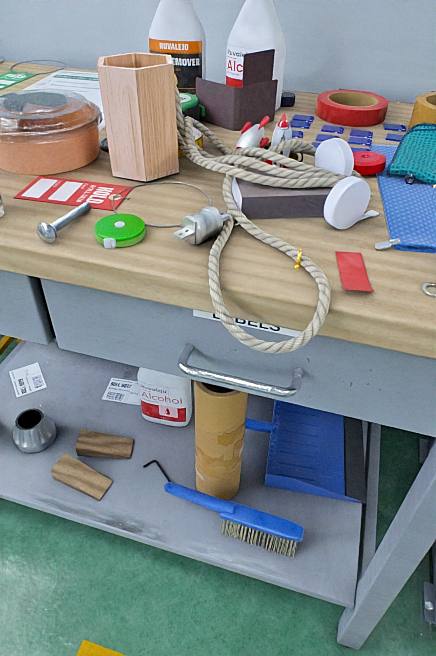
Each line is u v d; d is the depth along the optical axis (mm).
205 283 427
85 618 1007
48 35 985
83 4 928
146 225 499
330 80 888
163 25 751
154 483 1036
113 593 1044
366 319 400
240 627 1000
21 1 958
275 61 727
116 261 447
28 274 485
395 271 443
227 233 473
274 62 727
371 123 737
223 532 957
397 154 627
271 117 743
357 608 844
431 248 473
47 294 535
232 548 934
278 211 509
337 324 412
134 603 1030
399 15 798
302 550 933
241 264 447
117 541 1130
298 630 997
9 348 1611
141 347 546
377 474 1085
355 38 836
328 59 868
